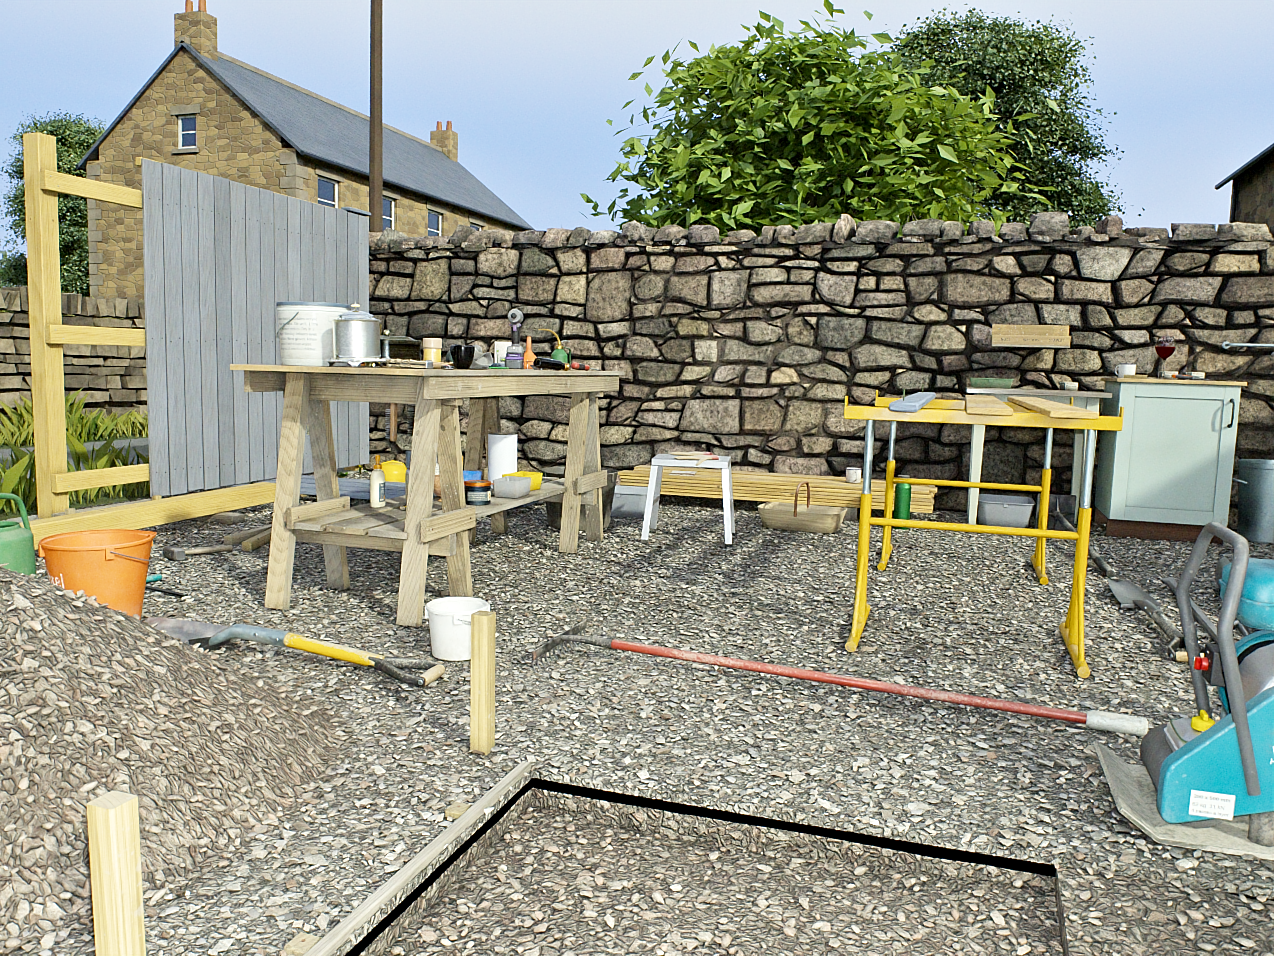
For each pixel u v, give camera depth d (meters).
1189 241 5.291
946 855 1.713
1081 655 2.697
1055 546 4.724
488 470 4.098
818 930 1.533
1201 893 1.567
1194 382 4.778
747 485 5.516
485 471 4.383
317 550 4.120
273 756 1.829
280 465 3.153
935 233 5.679
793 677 2.493
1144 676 2.674
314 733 2.015
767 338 6.068
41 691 1.592
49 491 4.598
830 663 2.730
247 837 1.635
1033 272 5.568
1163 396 4.843
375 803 1.783
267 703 1.968
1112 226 5.415
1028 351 5.674
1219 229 5.398
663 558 4.175
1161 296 5.358
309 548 4.162
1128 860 1.634
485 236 6.642
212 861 1.553
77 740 1.562
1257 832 1.672
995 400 3.473
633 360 6.431
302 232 6.169
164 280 5.117
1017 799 1.870
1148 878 1.609
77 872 1.423
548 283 6.507
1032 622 3.217
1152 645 2.997
